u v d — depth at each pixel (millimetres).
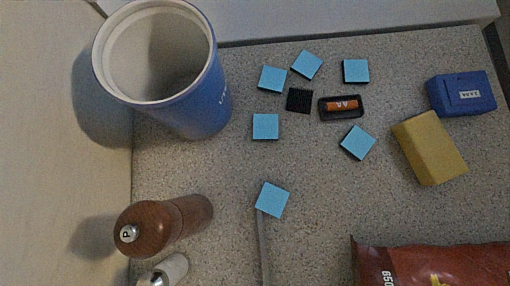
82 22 296
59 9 263
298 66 391
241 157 370
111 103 338
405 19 420
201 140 376
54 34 252
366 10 425
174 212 219
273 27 419
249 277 332
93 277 273
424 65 402
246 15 425
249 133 378
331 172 363
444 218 347
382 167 364
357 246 307
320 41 414
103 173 306
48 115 235
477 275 274
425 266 279
